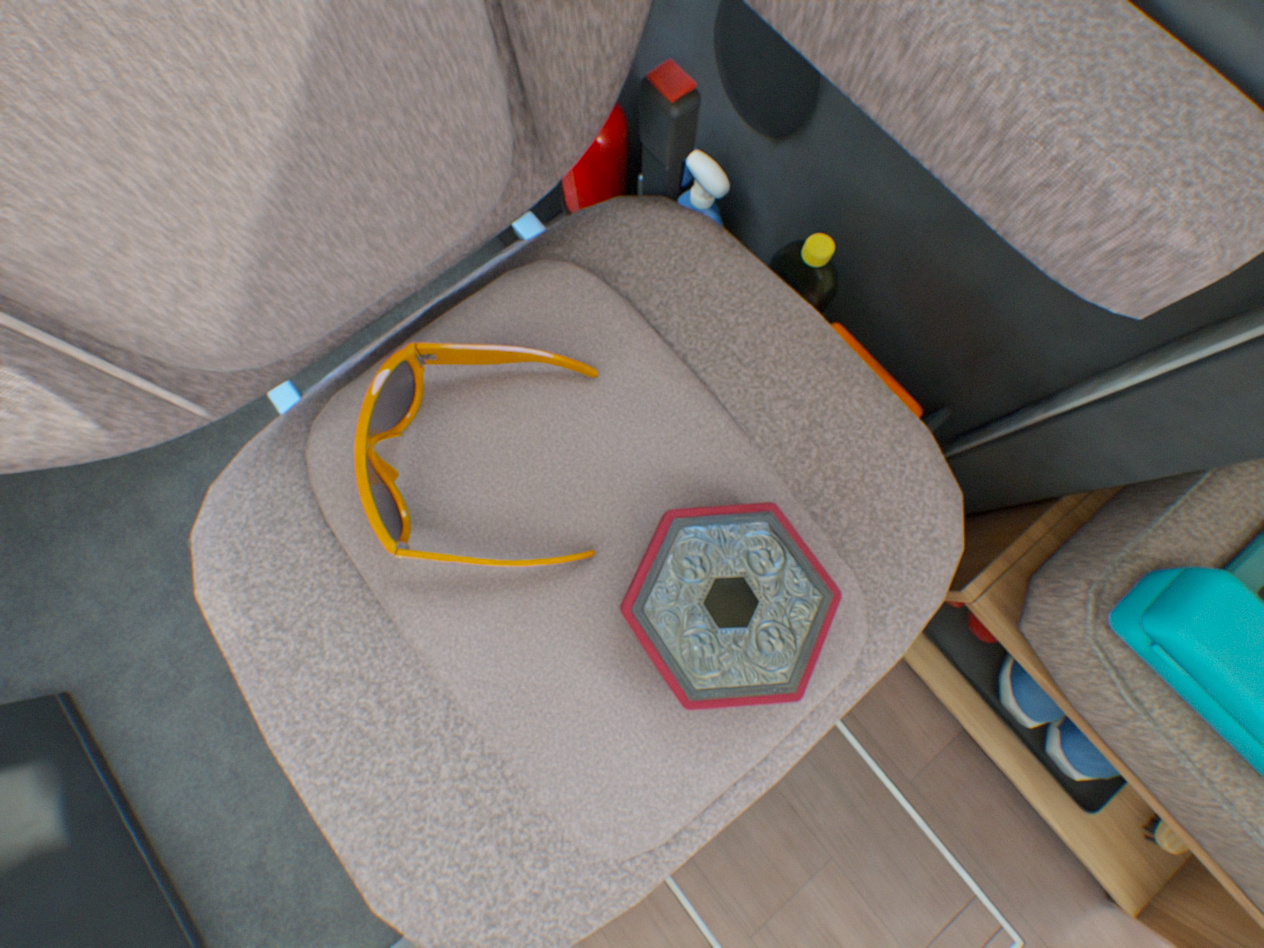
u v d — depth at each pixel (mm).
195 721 826
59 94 201
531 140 365
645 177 486
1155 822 739
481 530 397
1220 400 355
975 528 637
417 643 384
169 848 790
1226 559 426
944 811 792
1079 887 769
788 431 414
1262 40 230
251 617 383
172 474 910
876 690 828
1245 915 646
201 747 818
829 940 758
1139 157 211
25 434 285
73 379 287
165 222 253
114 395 309
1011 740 770
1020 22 224
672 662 338
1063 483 512
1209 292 360
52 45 192
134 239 250
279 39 230
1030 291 463
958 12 226
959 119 244
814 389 413
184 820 797
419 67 273
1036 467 527
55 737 777
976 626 768
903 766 805
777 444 413
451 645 381
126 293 265
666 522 358
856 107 485
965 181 260
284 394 610
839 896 770
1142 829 745
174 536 887
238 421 929
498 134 331
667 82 390
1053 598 466
